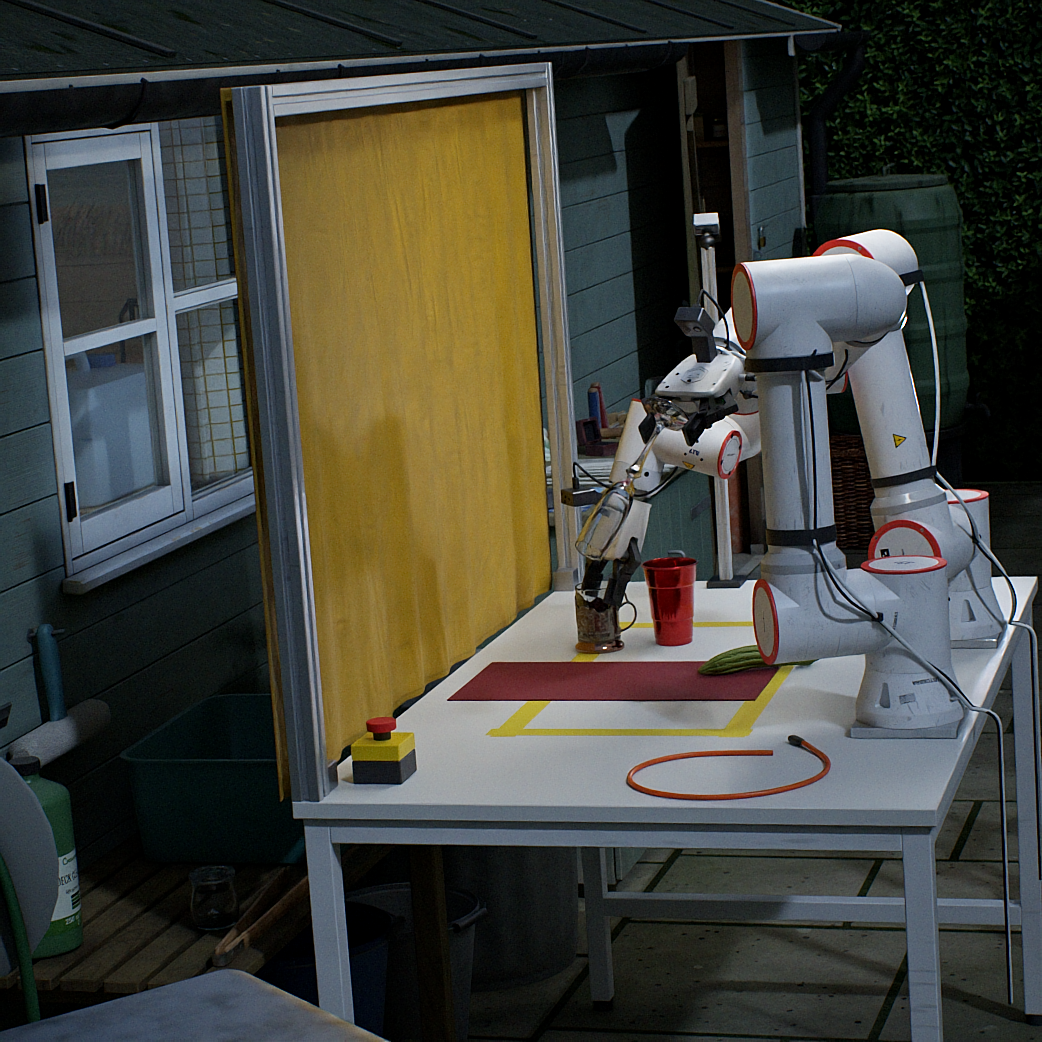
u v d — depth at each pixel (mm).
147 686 4428
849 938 5246
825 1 10207
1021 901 4689
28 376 4046
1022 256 10168
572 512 4789
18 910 3313
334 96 3647
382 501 3948
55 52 3975
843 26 10243
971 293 10244
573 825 3436
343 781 3610
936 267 9393
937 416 4027
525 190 4692
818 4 10238
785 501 3587
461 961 4752
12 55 3836
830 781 3447
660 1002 4966
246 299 3441
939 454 9536
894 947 5177
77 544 4189
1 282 3974
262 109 3367
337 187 3777
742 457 4296
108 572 4213
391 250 4012
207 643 4664
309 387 3639
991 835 5846
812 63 10276
